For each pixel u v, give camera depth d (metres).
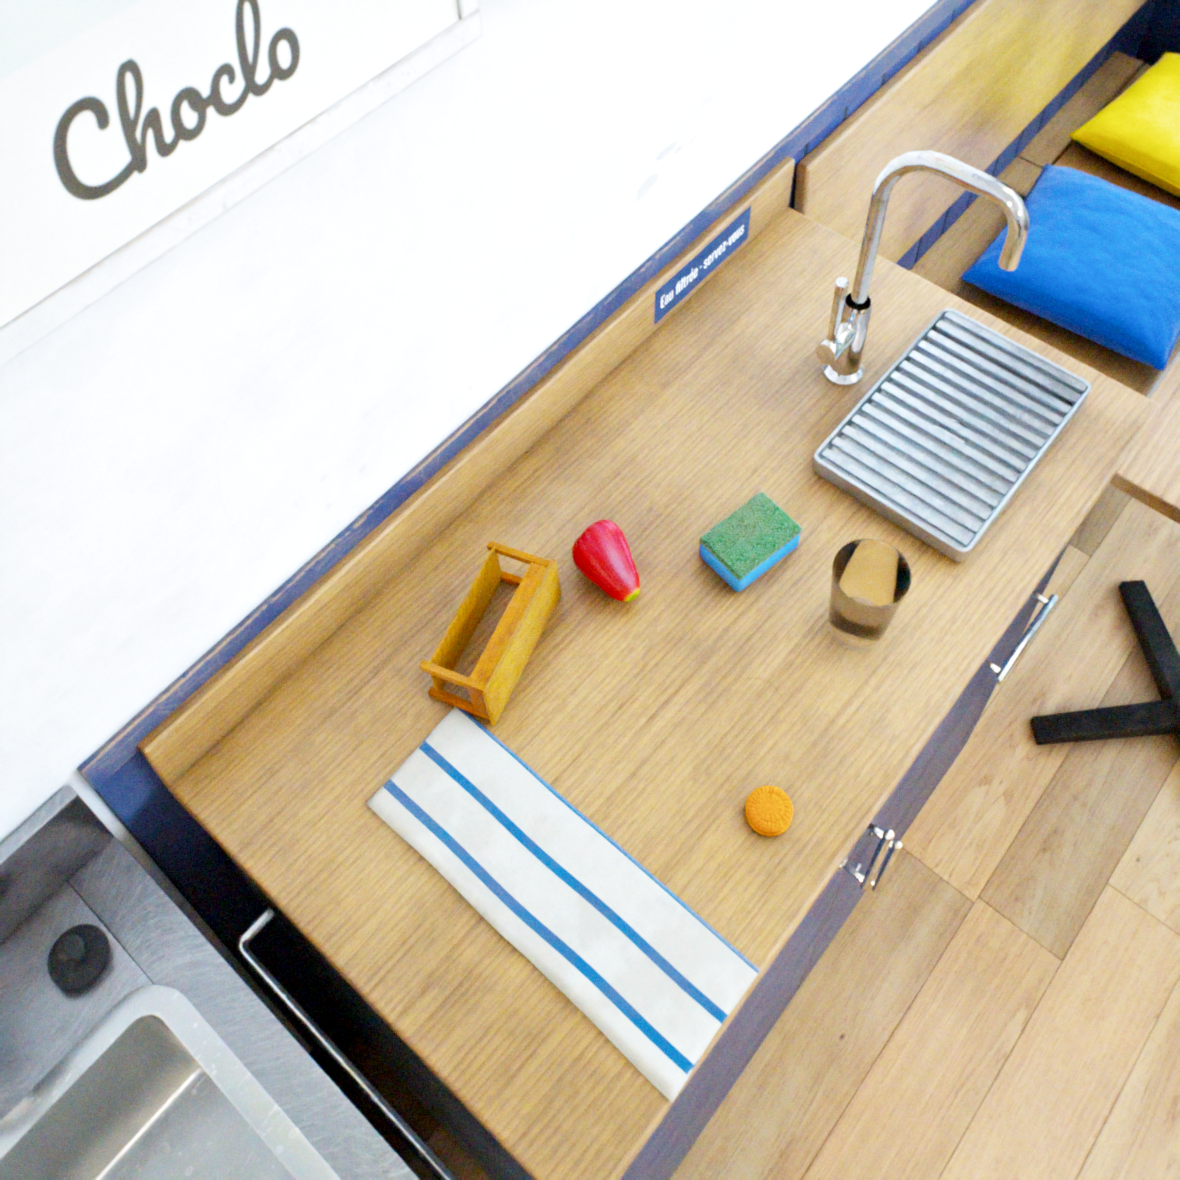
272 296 0.896
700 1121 1.539
